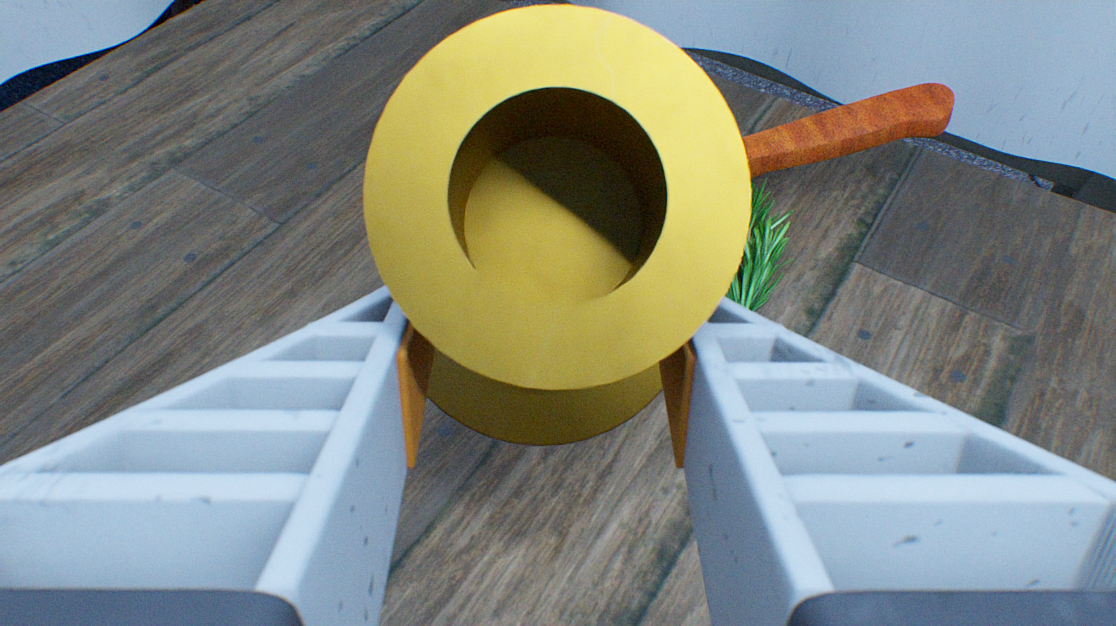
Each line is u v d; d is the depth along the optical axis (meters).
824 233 0.426
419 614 0.299
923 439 0.078
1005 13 0.421
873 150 0.470
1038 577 0.071
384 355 0.092
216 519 0.068
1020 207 0.438
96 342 0.383
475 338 0.088
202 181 0.458
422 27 0.561
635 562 0.311
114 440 0.077
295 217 0.438
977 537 0.069
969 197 0.443
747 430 0.077
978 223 0.430
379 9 0.576
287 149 0.476
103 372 0.372
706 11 0.520
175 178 0.460
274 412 0.079
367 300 0.108
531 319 0.089
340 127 0.489
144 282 0.408
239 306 0.397
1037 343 0.378
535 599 0.302
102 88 0.517
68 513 0.068
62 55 0.537
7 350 0.381
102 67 0.532
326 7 0.579
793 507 0.065
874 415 0.080
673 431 0.103
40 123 0.494
